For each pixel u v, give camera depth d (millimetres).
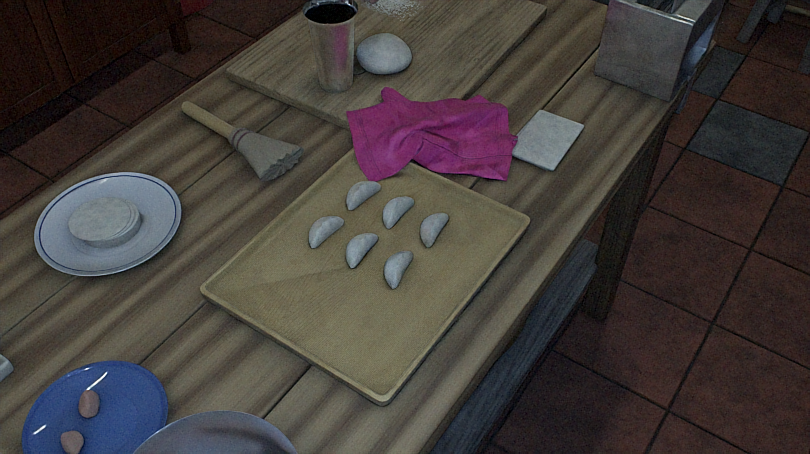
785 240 2158
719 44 2801
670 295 2027
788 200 2265
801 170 2351
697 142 2437
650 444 1746
